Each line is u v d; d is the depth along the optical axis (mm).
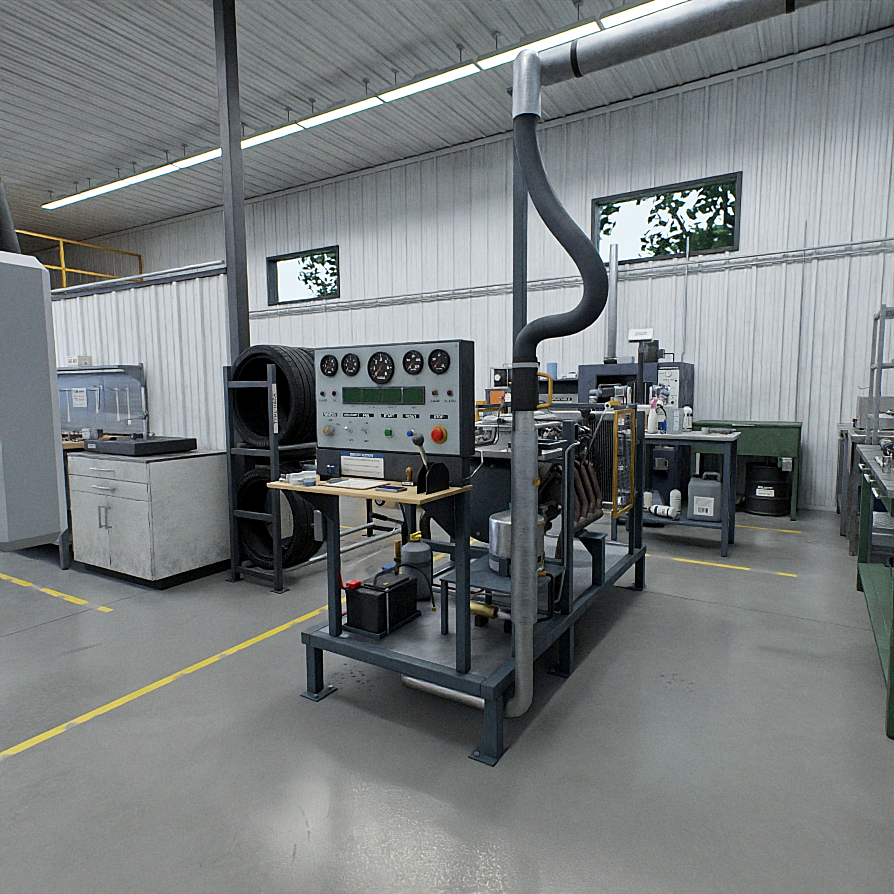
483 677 2029
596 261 1700
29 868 1594
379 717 2279
